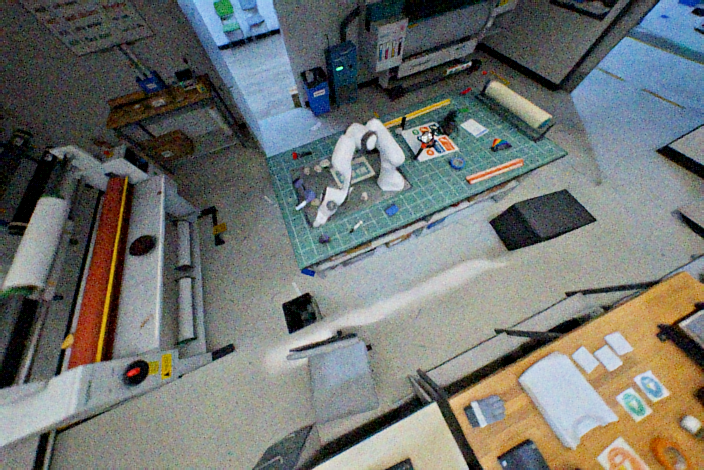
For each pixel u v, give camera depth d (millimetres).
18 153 2149
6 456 1514
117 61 2322
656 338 1080
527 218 1850
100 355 1103
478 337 1813
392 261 2203
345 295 2083
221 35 4863
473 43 3220
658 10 4087
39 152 2473
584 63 2899
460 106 1938
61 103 2423
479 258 2133
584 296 1748
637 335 1093
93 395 943
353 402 1327
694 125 2681
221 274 2312
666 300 1154
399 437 1036
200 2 4329
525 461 900
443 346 1805
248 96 3988
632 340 1085
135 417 1769
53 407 879
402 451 1012
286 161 1807
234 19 4730
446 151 1691
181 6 1671
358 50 3217
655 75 3201
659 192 2292
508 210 2013
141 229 1605
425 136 1572
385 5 2480
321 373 1416
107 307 1223
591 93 3143
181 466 1597
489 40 3802
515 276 2020
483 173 1519
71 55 2161
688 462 861
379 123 1061
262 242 2456
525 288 1962
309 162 1775
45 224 1163
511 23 3397
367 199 1551
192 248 2255
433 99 2023
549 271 2013
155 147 2870
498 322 1852
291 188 1658
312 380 1411
